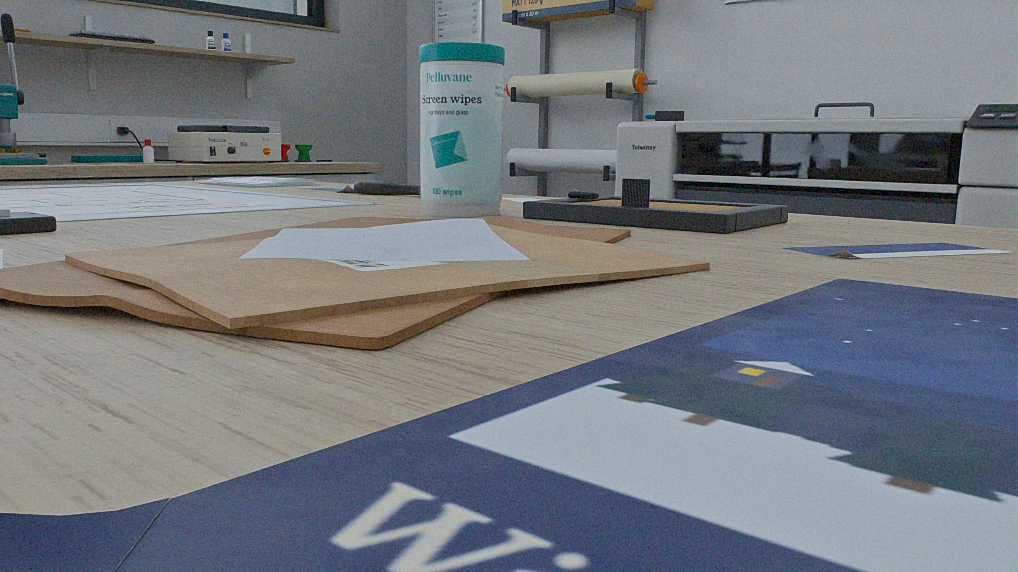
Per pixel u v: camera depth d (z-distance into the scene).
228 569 0.127
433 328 0.300
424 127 0.768
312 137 3.646
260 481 0.161
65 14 2.834
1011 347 0.280
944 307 0.352
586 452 0.178
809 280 0.423
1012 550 0.135
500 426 0.194
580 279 0.386
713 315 0.330
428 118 0.761
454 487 0.159
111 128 2.949
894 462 0.174
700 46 2.921
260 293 0.316
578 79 3.103
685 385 0.230
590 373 0.241
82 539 0.133
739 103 2.846
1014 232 0.703
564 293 0.376
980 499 0.155
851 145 2.291
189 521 0.143
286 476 0.163
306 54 3.569
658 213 0.683
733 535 0.140
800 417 0.203
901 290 0.394
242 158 2.803
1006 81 2.290
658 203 0.802
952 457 0.177
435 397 0.218
